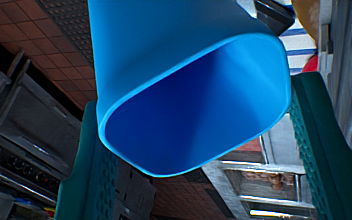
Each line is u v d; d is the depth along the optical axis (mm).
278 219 1590
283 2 474
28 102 2385
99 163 113
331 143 98
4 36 2310
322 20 263
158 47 92
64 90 2831
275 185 1226
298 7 409
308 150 102
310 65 529
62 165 2692
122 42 101
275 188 1227
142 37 97
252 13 481
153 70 87
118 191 3437
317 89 111
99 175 111
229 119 140
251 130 135
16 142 2289
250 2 465
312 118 105
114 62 98
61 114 2720
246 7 474
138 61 91
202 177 4082
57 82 2740
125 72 92
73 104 3037
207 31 87
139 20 102
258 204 1659
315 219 1533
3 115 2221
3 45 2414
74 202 105
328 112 106
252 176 1295
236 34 83
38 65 2557
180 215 6376
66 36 2148
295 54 561
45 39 2236
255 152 1028
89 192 107
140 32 99
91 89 2713
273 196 1296
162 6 101
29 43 2320
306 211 1564
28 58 2498
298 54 560
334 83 216
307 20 425
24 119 2352
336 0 194
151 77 86
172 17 96
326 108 107
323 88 111
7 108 2247
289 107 123
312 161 101
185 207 5694
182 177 4255
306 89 112
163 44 92
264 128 132
